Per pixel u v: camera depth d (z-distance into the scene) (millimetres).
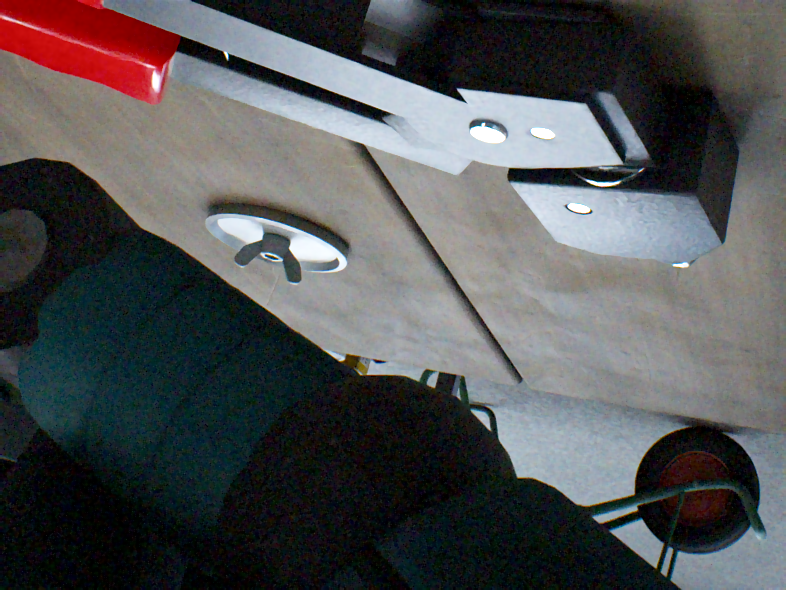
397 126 351
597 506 3842
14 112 496
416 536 69
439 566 67
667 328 523
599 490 5316
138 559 85
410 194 463
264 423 78
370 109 357
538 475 5344
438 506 71
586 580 67
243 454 77
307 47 316
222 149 472
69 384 83
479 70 321
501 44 322
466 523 70
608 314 526
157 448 80
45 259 88
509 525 70
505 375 652
